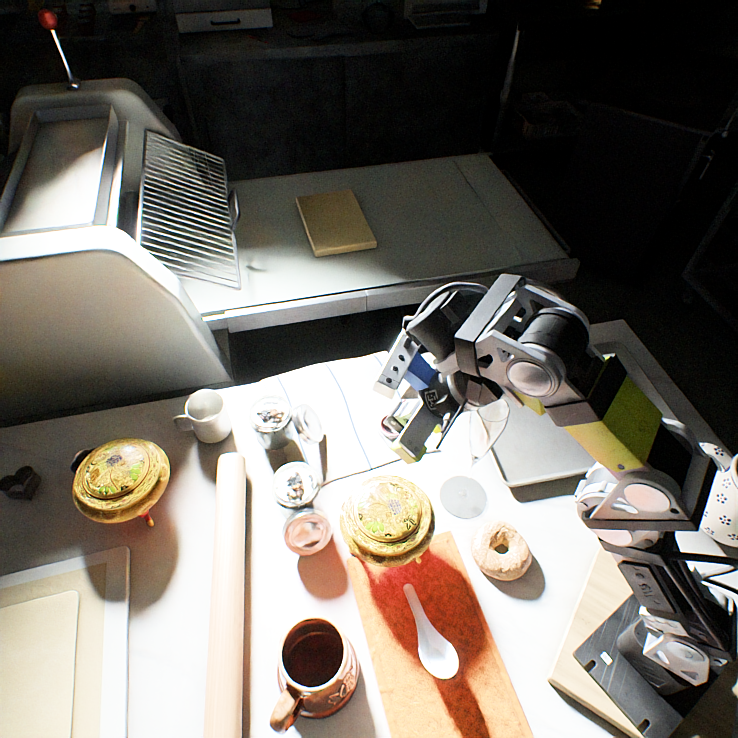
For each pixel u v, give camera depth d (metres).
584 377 0.457
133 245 0.891
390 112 2.660
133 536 0.813
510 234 1.288
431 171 1.481
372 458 0.905
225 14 2.345
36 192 0.998
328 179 1.448
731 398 2.078
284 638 0.624
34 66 2.250
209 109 2.467
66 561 0.775
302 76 2.455
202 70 2.340
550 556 0.798
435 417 0.586
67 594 0.737
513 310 0.486
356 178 1.453
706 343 2.274
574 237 2.548
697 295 2.345
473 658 0.703
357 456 0.908
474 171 1.483
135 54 2.304
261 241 1.260
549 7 2.573
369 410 0.972
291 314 1.132
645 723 0.646
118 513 0.756
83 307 0.901
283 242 1.259
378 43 2.395
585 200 2.403
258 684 0.684
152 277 0.900
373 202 1.375
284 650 0.656
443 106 2.702
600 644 0.695
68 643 0.697
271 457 0.906
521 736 0.647
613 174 2.262
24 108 1.204
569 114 3.161
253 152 2.667
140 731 0.650
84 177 1.044
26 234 0.890
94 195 1.001
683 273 2.357
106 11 2.466
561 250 1.249
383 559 0.713
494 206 1.368
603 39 2.608
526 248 1.251
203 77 2.361
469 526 0.828
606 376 0.456
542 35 2.524
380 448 0.919
